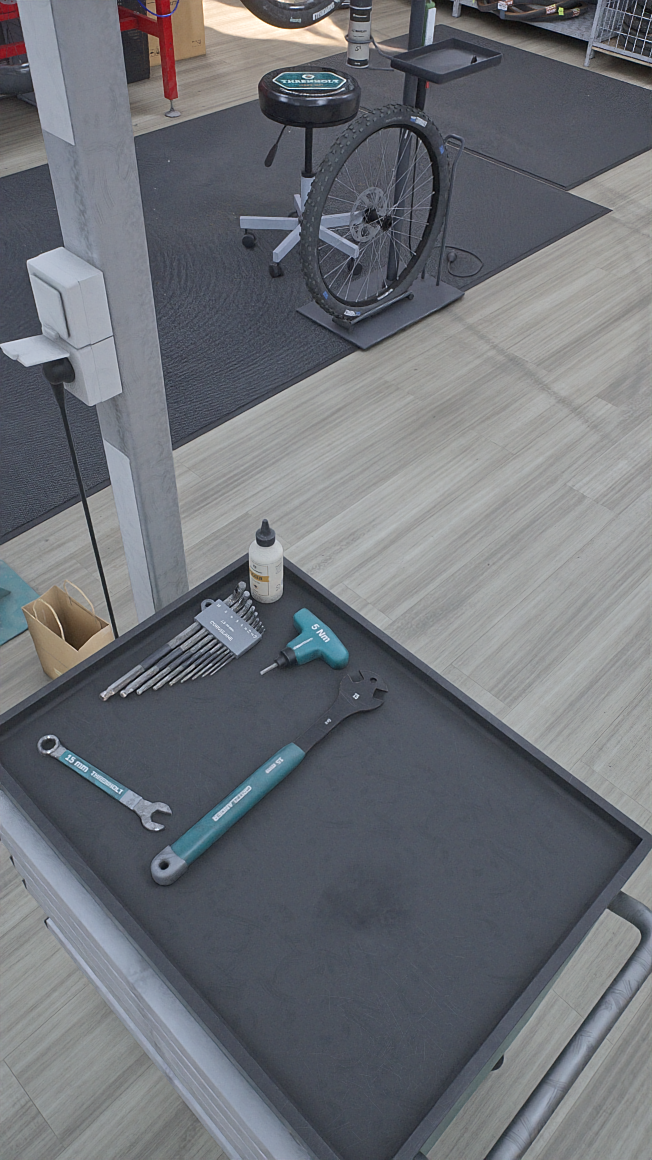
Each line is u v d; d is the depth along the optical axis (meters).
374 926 0.879
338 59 5.057
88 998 1.554
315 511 2.444
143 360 1.121
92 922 0.928
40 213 3.592
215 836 0.922
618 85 4.945
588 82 4.959
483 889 0.911
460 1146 1.424
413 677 1.093
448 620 2.190
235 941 0.865
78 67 0.852
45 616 1.927
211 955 0.855
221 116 4.390
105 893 0.870
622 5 5.111
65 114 0.886
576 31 5.250
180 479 2.513
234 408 2.742
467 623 2.186
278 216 3.660
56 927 1.278
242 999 0.828
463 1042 0.810
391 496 2.500
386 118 2.635
